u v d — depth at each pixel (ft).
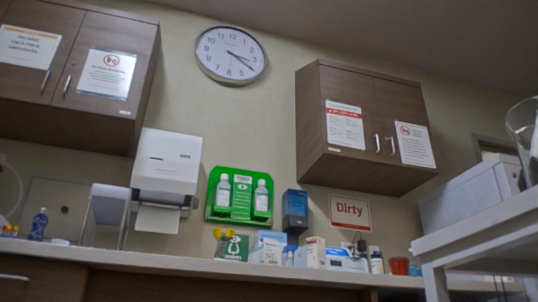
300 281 4.251
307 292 4.435
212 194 6.779
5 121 5.663
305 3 8.551
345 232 7.294
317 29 9.217
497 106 10.741
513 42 9.389
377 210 7.763
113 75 5.827
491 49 9.649
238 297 4.173
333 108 6.918
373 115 7.151
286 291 4.366
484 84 10.897
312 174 7.140
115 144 6.248
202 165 7.029
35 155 6.177
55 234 5.714
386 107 7.362
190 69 7.988
